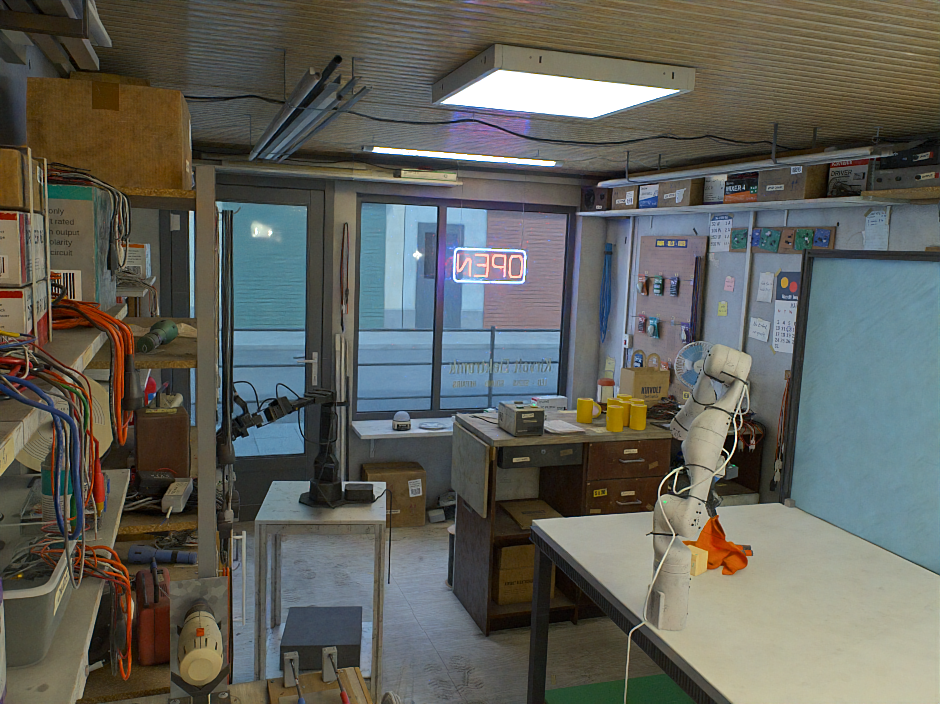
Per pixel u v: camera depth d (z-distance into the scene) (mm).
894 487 2575
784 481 3022
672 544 1989
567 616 3880
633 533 2659
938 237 3130
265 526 2908
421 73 2420
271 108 3195
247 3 1771
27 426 567
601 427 3887
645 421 3885
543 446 3654
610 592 2202
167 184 1584
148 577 1894
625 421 3936
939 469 2417
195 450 2191
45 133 1511
